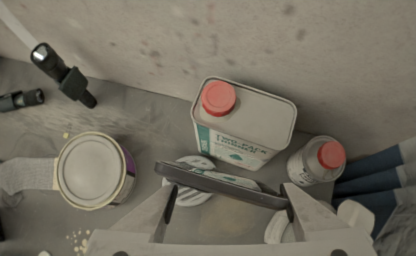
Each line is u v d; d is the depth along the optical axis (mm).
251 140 280
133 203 416
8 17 320
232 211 417
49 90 472
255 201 130
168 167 135
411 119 303
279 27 232
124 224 120
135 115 460
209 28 262
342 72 266
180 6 239
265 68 306
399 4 158
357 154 494
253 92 301
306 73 290
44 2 272
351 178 525
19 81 478
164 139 448
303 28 223
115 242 89
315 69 277
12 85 475
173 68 369
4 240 381
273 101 298
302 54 260
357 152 483
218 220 412
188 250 87
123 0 247
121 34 313
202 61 330
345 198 495
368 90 280
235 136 282
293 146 449
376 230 334
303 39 237
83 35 335
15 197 409
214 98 274
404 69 223
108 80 481
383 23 182
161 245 89
